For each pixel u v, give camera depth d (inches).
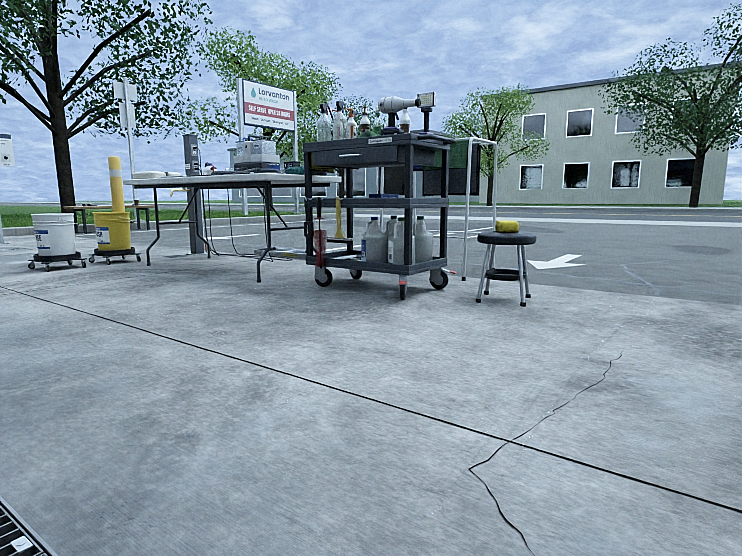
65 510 35.98
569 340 77.40
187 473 40.68
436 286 120.38
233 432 47.68
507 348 73.45
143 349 73.80
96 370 64.99
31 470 41.28
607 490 37.97
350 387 58.67
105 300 109.05
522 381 60.33
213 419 50.49
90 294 115.91
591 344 75.27
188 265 164.91
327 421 49.87
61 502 36.92
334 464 41.89
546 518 34.73
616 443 45.12
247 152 153.92
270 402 54.55
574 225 382.16
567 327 85.08
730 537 32.70
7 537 33.36
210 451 44.16
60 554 31.55
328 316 93.61
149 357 70.11
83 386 59.52
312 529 33.75
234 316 93.90
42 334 82.24
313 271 150.47
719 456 42.80
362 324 87.63
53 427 48.97
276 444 45.33
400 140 102.48
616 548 31.75
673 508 35.74
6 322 90.31
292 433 47.40
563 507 35.94
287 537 32.98
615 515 35.01
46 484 39.25
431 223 418.98
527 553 31.36
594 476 39.86
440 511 35.58
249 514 35.39
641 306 101.03
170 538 32.96
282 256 187.73
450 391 57.32
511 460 42.34
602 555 31.14
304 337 79.64
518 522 34.33
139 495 37.72
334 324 87.70
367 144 107.59
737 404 53.44
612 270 150.10
